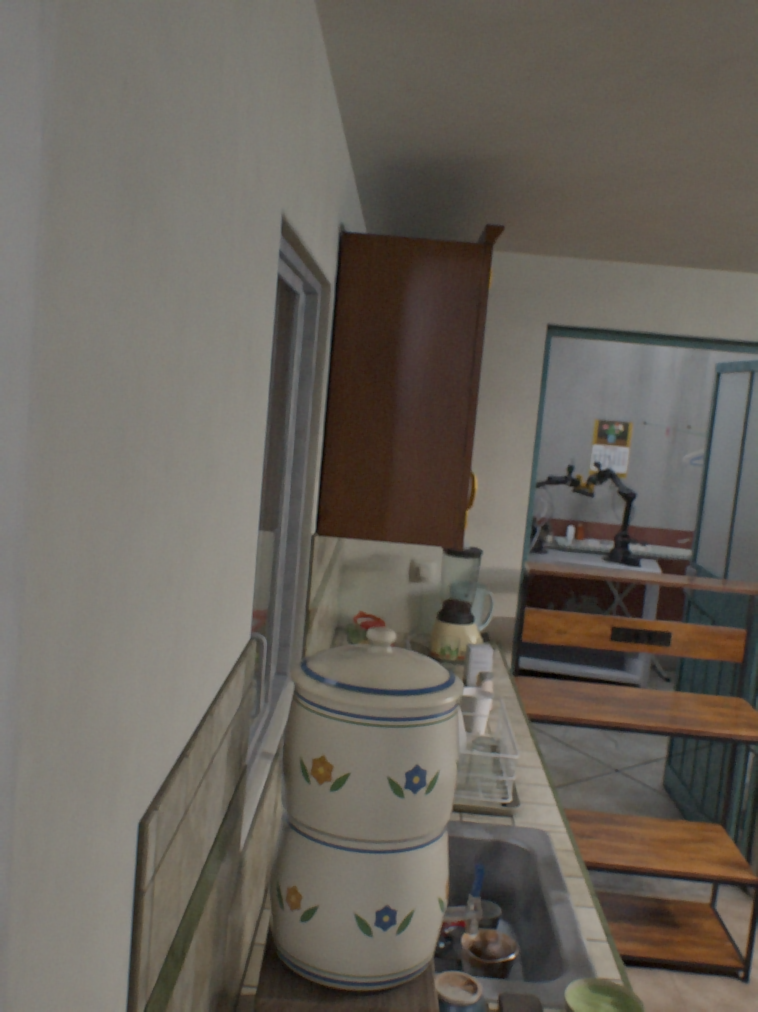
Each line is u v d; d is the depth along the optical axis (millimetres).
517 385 3559
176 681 826
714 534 4448
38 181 438
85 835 595
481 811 2135
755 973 3270
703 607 4465
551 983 1535
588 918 1743
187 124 689
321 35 1464
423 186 2501
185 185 699
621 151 1988
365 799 1177
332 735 1186
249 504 1159
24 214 439
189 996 995
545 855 1965
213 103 766
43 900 526
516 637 3768
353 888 1191
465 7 1318
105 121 512
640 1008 1421
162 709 781
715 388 4583
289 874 1231
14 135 435
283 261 1533
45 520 476
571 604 7039
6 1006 486
